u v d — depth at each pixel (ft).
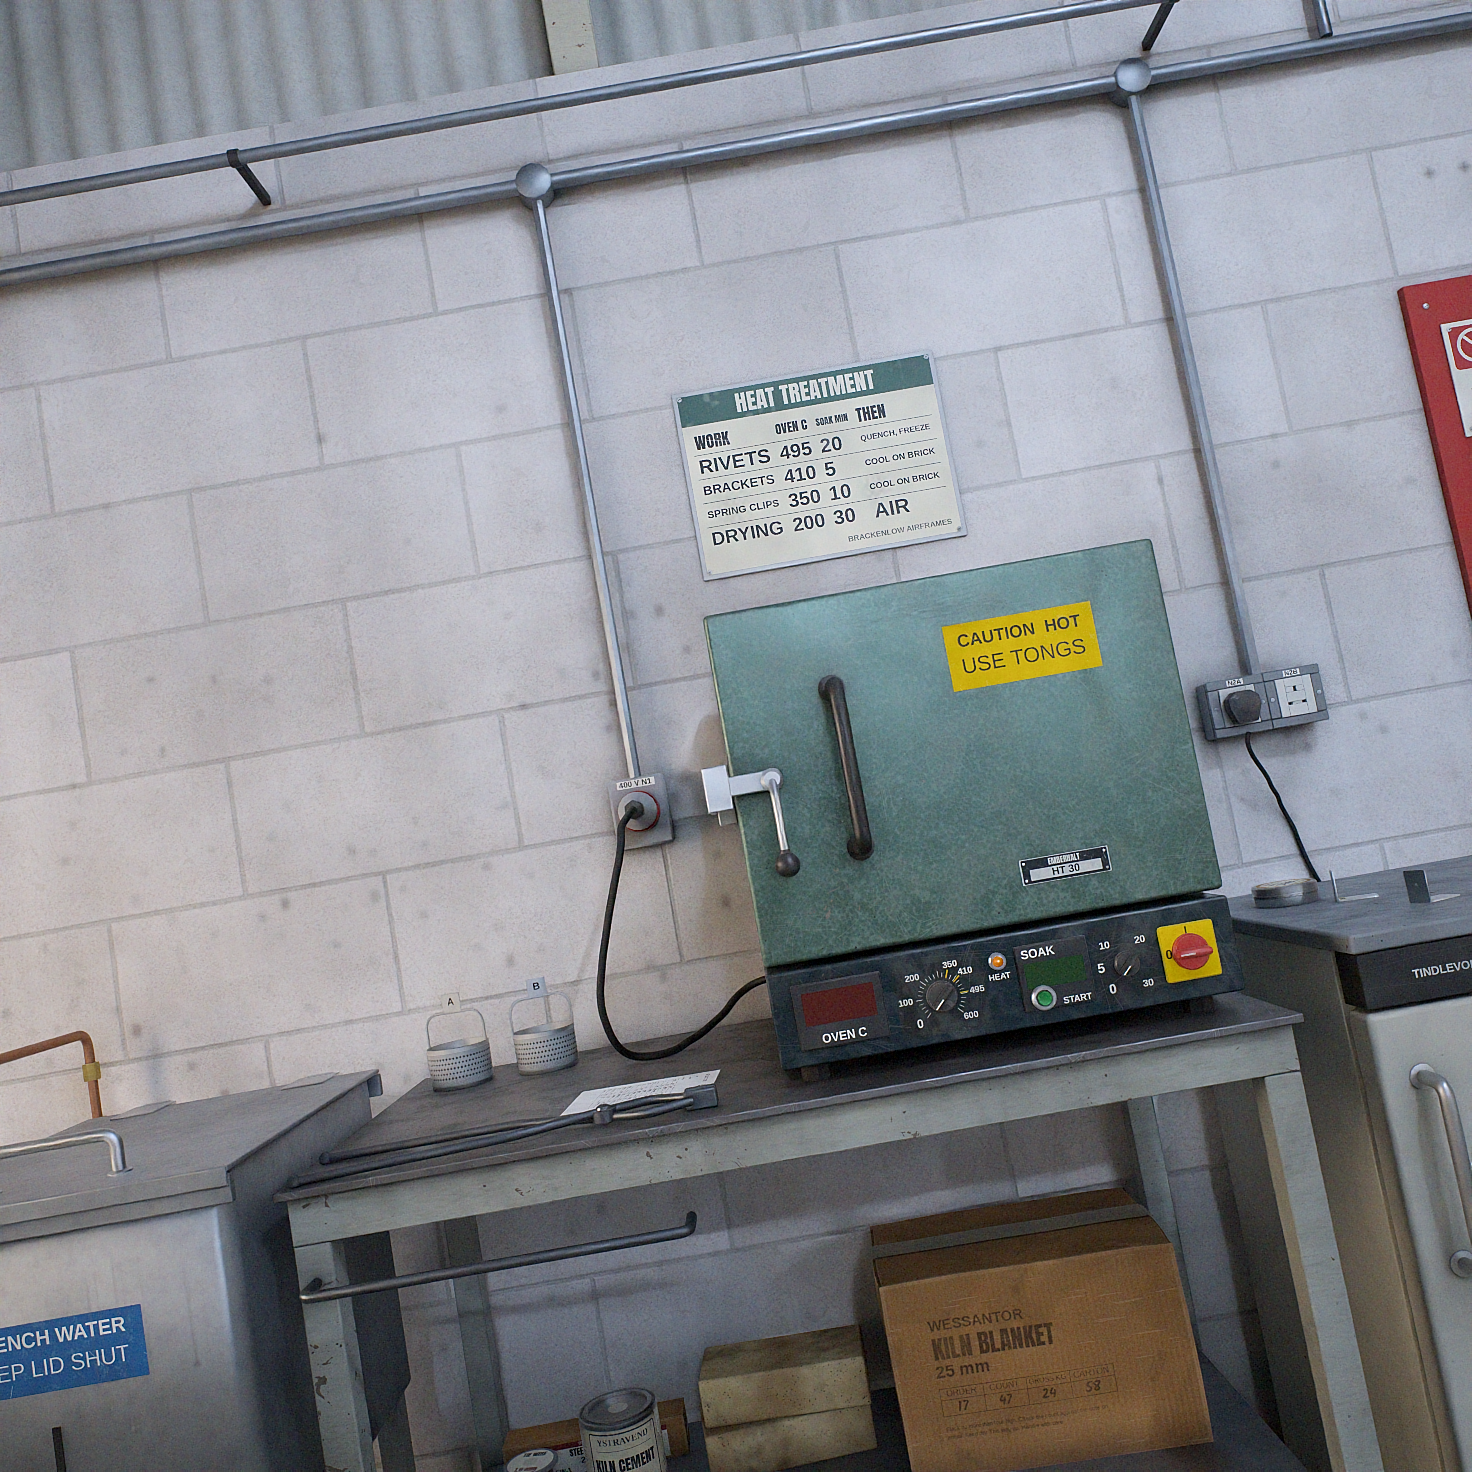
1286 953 4.991
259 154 6.323
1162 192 6.712
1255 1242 5.917
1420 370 6.563
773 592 6.567
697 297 6.701
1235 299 6.660
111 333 6.730
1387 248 6.671
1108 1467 5.014
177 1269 4.091
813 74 6.792
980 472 6.604
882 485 6.584
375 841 6.491
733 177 6.752
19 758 6.552
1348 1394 4.166
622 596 6.577
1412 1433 4.624
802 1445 5.450
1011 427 6.621
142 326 6.730
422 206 6.632
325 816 6.505
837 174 6.745
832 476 6.591
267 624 6.591
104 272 6.757
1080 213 6.709
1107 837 4.494
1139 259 6.684
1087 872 4.481
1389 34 6.628
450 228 6.751
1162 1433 5.083
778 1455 5.437
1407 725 6.466
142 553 6.630
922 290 6.687
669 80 6.321
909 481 6.584
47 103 7.221
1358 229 6.681
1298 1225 4.212
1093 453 6.603
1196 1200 6.290
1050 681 4.541
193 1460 4.042
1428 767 6.448
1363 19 6.774
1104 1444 5.094
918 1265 5.347
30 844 6.515
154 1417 4.054
